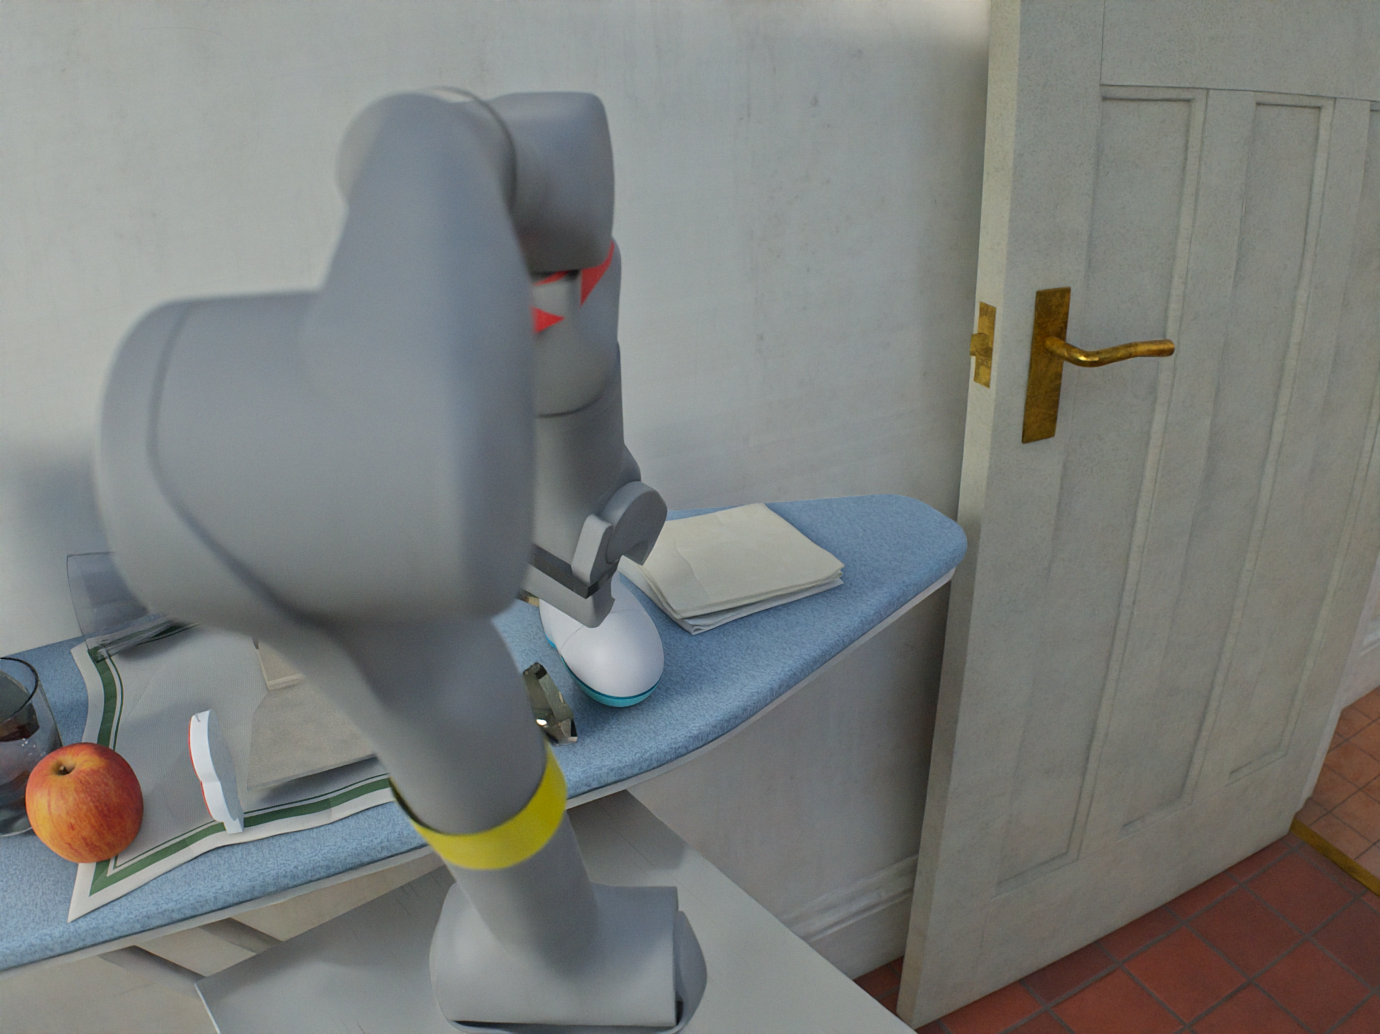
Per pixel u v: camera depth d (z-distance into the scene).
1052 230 0.956
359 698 0.245
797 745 1.306
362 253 0.193
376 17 0.757
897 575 0.860
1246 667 1.428
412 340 0.180
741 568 0.851
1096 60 0.896
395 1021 0.569
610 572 0.585
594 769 0.667
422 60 0.787
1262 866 1.698
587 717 0.709
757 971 0.602
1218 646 1.393
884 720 1.364
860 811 1.421
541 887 0.359
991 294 0.978
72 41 0.657
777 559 0.862
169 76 0.703
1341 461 1.351
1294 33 0.983
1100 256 1.011
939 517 0.946
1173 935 1.585
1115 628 1.267
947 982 1.437
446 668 0.258
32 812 0.544
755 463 1.100
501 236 0.211
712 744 0.727
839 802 1.391
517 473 0.200
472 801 0.292
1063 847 1.434
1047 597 1.187
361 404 0.178
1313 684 1.549
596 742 0.686
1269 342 1.178
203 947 1.023
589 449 0.510
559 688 0.737
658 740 0.688
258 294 0.199
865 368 1.116
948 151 1.052
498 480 0.189
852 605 0.823
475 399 0.181
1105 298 1.036
